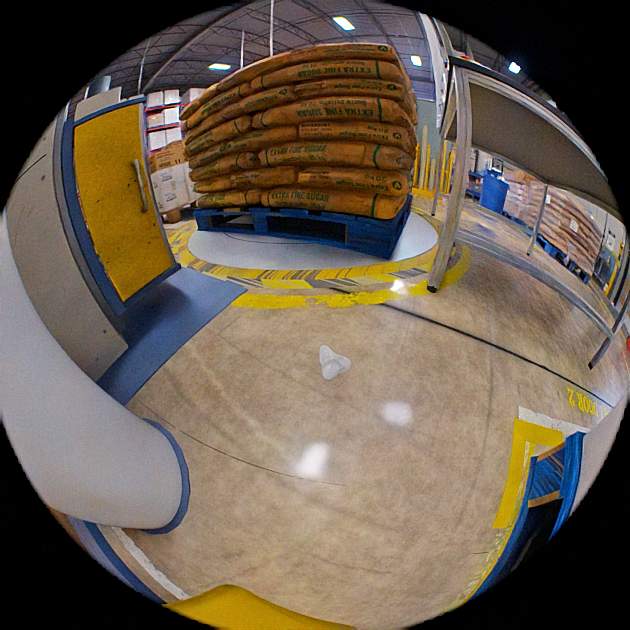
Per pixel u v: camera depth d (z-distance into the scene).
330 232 0.928
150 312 0.541
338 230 0.949
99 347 0.335
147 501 0.122
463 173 0.310
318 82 0.354
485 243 0.383
